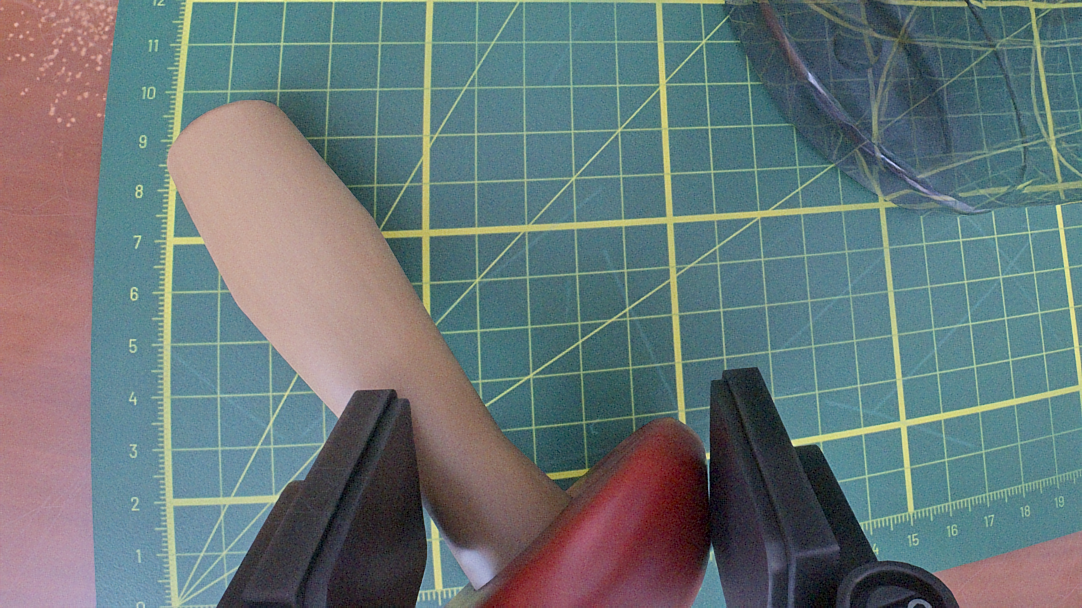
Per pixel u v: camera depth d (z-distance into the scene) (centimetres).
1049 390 16.2
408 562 8.7
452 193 13.9
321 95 13.6
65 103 12.5
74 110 12.5
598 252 14.3
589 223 14.4
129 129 12.5
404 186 13.6
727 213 15.2
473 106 14.4
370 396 9.0
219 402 11.8
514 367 13.4
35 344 11.4
